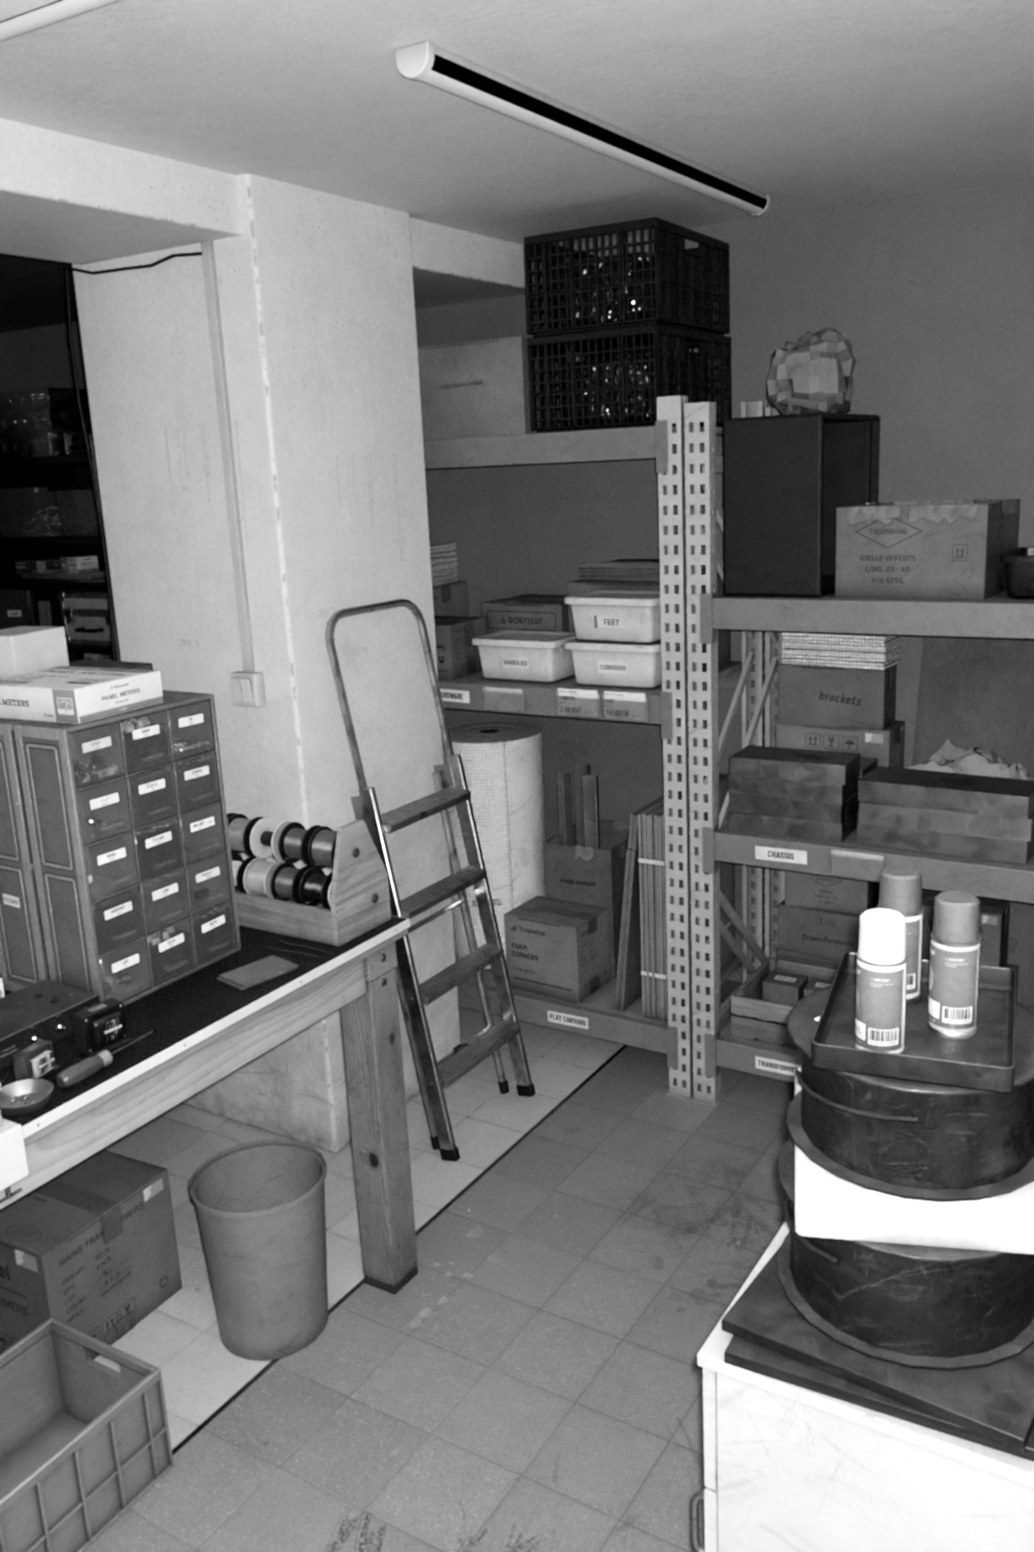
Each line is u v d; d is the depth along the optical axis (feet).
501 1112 11.326
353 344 10.005
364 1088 8.536
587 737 13.544
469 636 12.194
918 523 9.443
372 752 10.676
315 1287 8.349
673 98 7.510
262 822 8.446
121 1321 8.529
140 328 9.752
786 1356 4.429
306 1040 10.599
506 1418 7.665
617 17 6.112
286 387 9.392
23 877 7.183
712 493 10.046
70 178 7.742
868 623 9.551
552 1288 8.862
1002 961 11.124
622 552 12.815
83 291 9.990
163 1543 6.869
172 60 6.445
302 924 8.141
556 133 7.614
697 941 11.130
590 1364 8.094
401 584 10.820
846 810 10.265
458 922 13.031
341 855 7.953
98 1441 6.869
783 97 7.591
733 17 6.183
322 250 9.599
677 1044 11.350
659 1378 7.943
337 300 9.796
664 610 10.438
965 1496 4.089
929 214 10.564
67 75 6.606
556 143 8.428
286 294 9.306
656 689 10.959
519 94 7.071
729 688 12.526
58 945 7.180
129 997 7.290
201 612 10.105
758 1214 9.623
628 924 11.528
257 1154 8.768
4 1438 7.426
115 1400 7.466
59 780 6.820
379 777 10.791
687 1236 9.389
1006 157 9.413
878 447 10.786
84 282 9.961
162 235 8.902
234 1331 8.241
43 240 8.892
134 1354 8.377
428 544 11.107
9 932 7.383
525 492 13.262
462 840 12.712
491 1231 9.558
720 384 11.376
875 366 11.077
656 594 11.155
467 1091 11.738
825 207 10.996
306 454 9.645
